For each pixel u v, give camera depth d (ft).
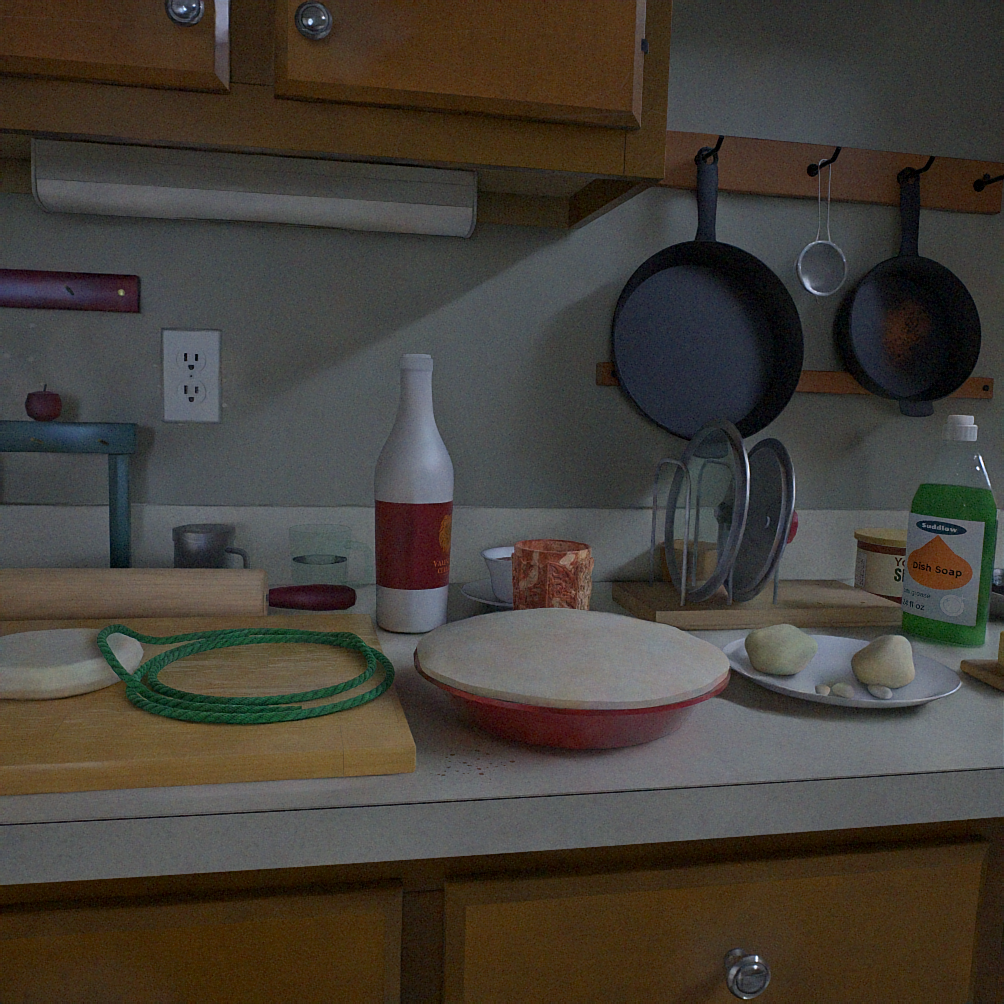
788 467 3.212
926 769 2.088
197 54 2.597
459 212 3.456
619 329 3.915
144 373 3.670
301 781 1.926
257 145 2.718
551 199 3.879
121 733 1.981
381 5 2.677
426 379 3.091
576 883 2.019
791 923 2.122
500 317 3.920
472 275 3.877
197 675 2.392
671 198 4.005
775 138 4.066
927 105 4.188
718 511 3.421
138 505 3.656
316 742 1.969
